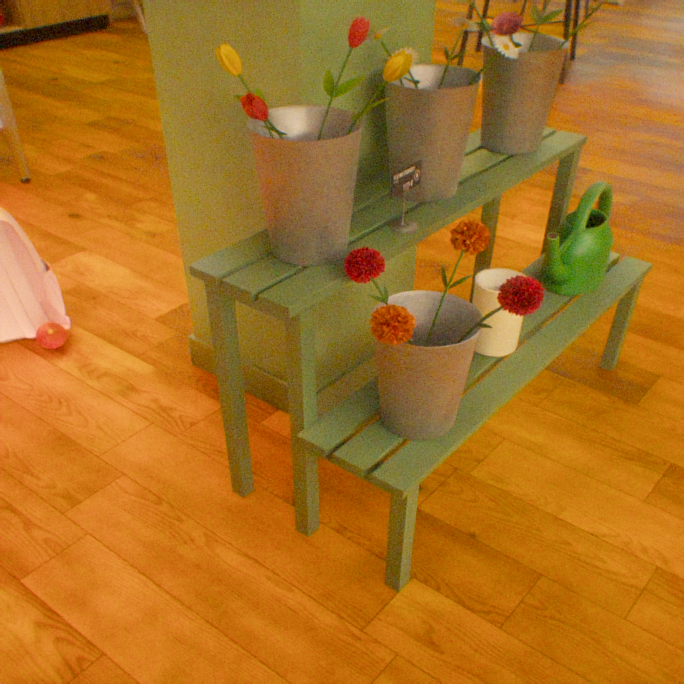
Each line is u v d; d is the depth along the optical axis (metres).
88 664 1.181
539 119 1.462
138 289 2.109
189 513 1.435
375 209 1.294
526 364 1.346
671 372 1.800
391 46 1.306
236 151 1.351
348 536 1.390
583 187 2.691
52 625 1.237
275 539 1.384
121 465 1.541
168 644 1.209
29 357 1.845
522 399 1.716
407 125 1.226
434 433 1.174
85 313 2.008
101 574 1.320
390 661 1.186
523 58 1.367
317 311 1.480
